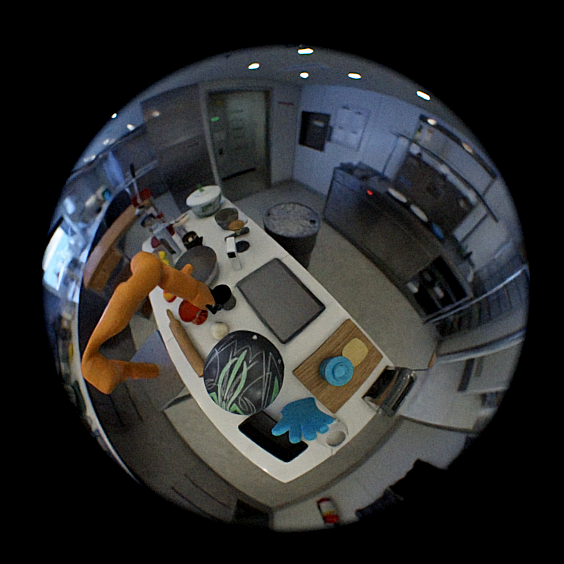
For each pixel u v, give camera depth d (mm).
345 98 736
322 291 696
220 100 1009
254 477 659
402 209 1065
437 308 1280
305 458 351
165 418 834
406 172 1052
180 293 350
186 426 875
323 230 2074
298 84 772
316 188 2428
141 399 723
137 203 494
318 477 675
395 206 1110
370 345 562
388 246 1516
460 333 1007
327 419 291
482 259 688
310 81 612
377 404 380
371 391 484
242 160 2563
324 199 2471
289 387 508
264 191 2501
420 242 1098
